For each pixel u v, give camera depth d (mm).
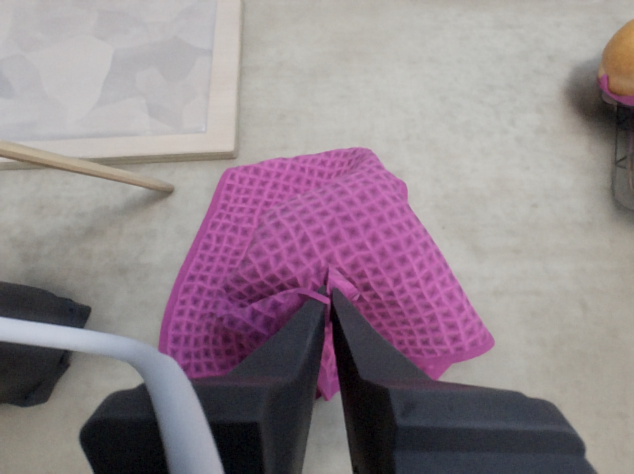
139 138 210
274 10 274
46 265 189
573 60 256
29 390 153
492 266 192
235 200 199
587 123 233
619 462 156
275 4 276
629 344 177
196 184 210
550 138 228
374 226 141
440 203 207
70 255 191
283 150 221
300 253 136
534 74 250
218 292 143
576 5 281
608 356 174
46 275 187
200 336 170
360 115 233
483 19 273
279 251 136
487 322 180
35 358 146
